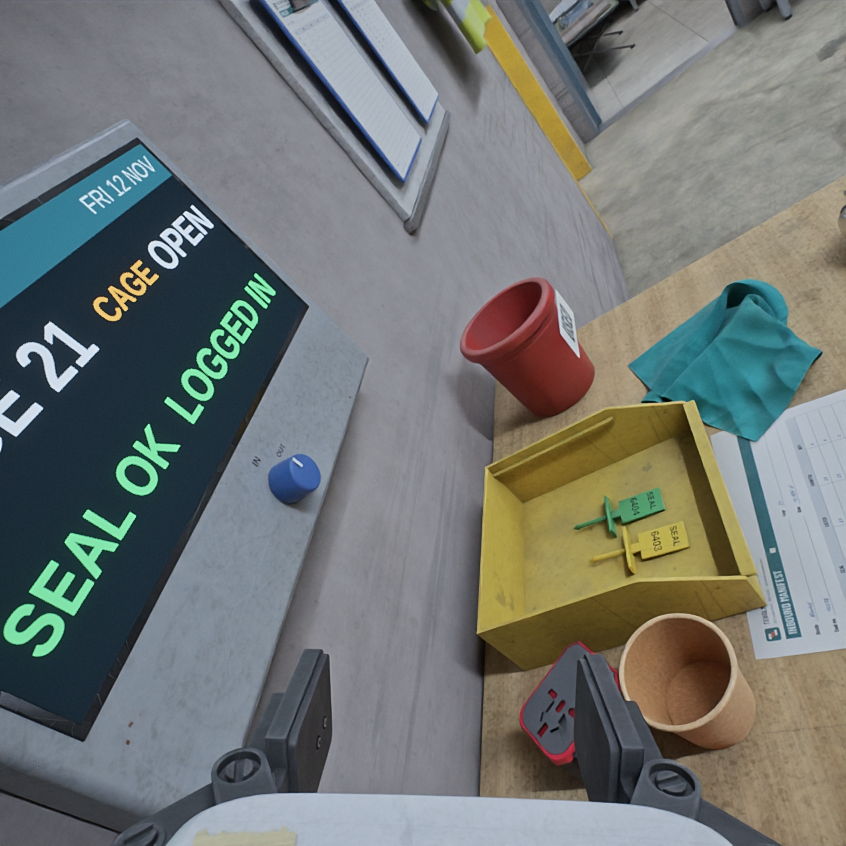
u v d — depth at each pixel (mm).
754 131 2675
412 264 825
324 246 655
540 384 674
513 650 482
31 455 268
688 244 2443
